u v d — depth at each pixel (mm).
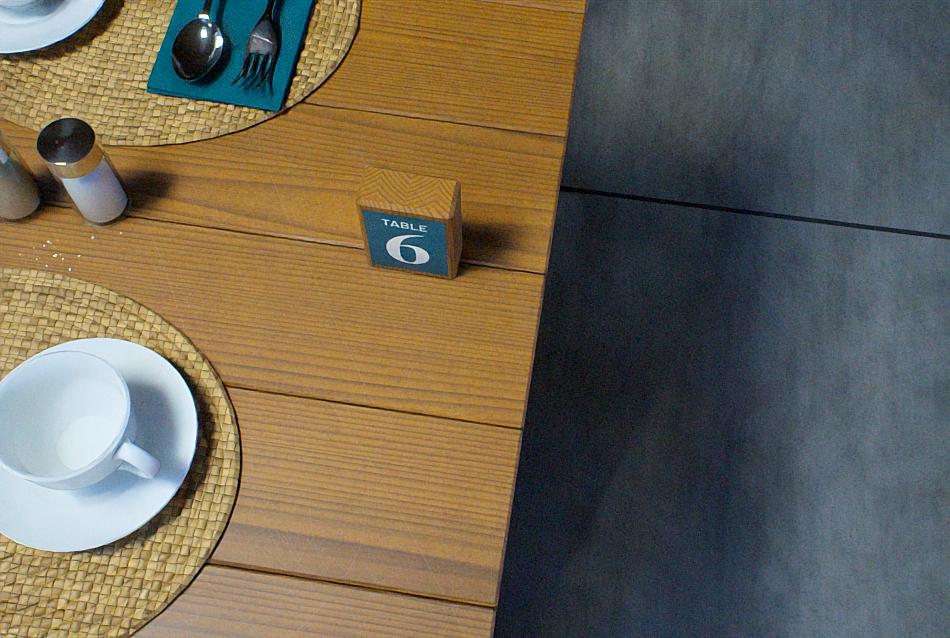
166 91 898
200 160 883
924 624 1467
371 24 940
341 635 727
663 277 1683
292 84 907
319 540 753
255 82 886
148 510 738
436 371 806
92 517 741
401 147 888
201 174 877
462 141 890
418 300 830
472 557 748
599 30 1882
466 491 767
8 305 822
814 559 1502
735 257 1697
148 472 714
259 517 760
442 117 901
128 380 783
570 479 1548
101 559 743
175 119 892
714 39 1873
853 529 1519
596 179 1757
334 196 869
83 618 727
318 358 810
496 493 767
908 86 1830
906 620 1469
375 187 762
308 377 804
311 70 913
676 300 1666
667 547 1508
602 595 1481
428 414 794
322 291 833
